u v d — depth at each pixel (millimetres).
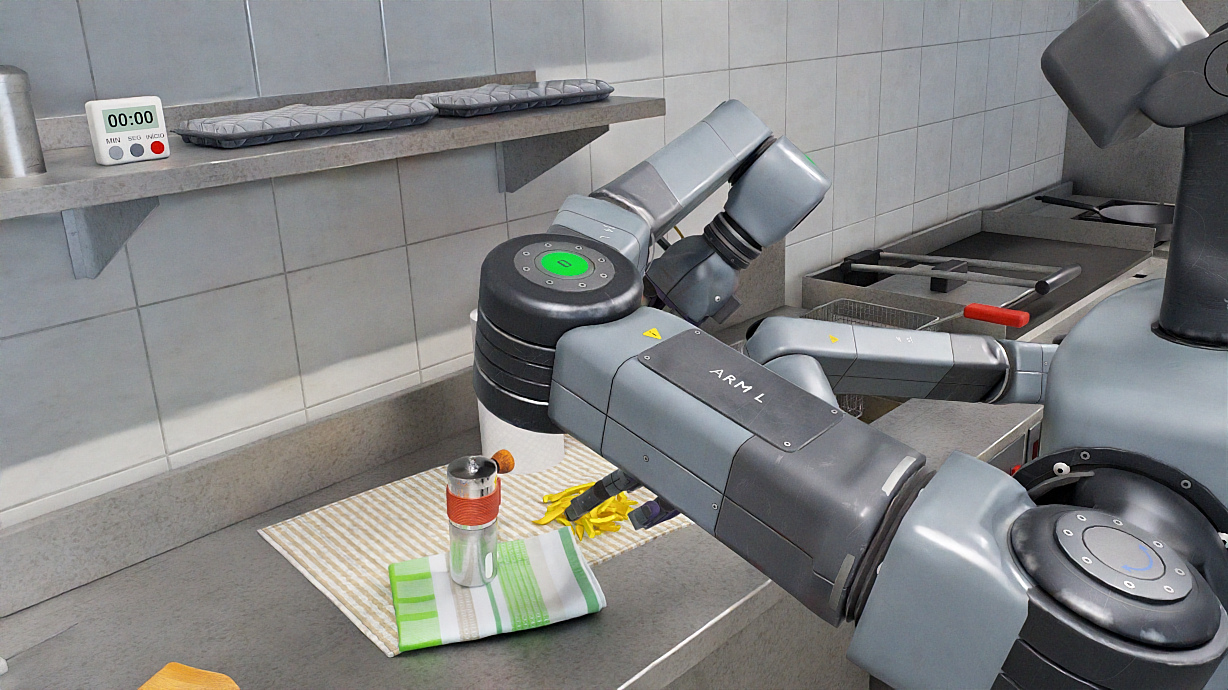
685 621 1123
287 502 1433
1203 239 610
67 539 1219
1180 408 533
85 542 1236
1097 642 437
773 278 2210
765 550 548
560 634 1109
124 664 1088
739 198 995
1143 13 584
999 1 2834
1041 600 453
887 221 2599
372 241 1479
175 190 977
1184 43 586
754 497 541
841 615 525
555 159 1544
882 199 2559
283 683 1046
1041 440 613
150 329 1266
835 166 2367
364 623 1137
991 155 2986
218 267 1315
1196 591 464
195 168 987
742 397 567
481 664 1064
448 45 1512
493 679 1039
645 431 584
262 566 1271
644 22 1810
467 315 1637
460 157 1567
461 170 1573
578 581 1157
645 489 1423
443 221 1566
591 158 1777
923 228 2754
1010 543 488
